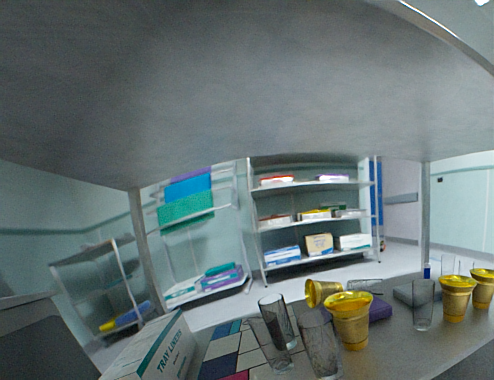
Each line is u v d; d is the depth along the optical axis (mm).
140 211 238
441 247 2869
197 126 160
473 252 2426
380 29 83
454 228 2554
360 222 2296
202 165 345
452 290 544
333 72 170
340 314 415
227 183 1259
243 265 1710
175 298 1032
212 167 1069
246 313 1100
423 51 131
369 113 360
